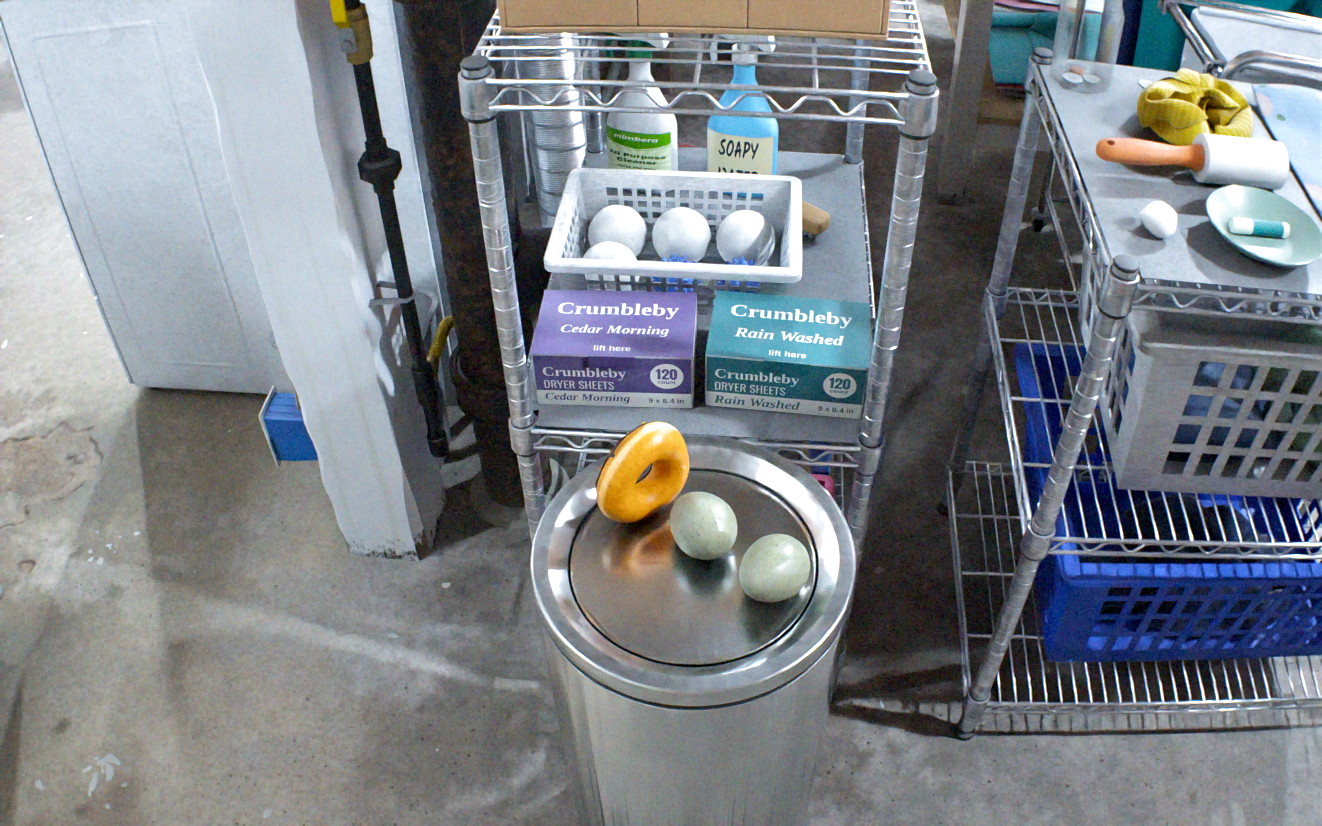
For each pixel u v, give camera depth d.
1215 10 1.482
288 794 1.463
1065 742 1.505
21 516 1.840
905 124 0.924
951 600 1.700
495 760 1.513
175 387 2.038
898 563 1.756
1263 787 1.417
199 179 1.689
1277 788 1.412
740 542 1.048
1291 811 1.382
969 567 1.745
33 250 2.460
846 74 2.946
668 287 1.338
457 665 1.630
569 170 1.979
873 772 1.489
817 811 1.448
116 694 1.571
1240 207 1.014
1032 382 1.503
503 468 1.765
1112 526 1.650
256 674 1.610
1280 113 1.166
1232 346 1.015
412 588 1.734
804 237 1.478
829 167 1.605
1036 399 1.356
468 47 1.267
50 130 1.633
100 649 1.632
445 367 1.933
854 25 0.969
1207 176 1.041
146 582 1.734
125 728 1.528
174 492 1.882
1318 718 1.490
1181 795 1.423
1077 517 1.666
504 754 1.520
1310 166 1.092
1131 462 1.197
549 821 1.444
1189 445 1.162
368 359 1.469
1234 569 1.254
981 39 2.184
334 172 1.273
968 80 2.255
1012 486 1.867
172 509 1.853
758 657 0.944
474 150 0.988
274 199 1.295
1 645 1.626
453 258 1.489
